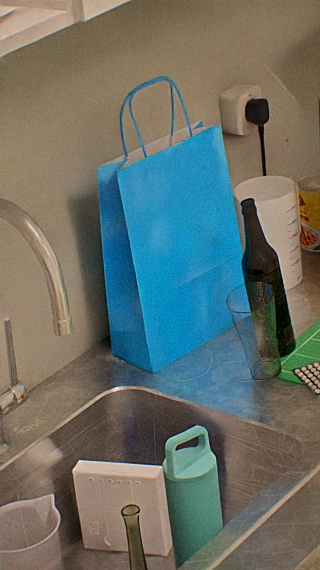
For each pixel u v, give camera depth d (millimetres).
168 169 2183
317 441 1965
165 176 2181
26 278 2200
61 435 2113
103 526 2115
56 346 2274
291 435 1994
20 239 2178
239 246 2295
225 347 2252
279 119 2657
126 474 2068
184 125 2444
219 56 2491
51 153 2204
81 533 2164
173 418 2144
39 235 1842
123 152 2332
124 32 2293
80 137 2249
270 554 1757
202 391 2131
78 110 2236
